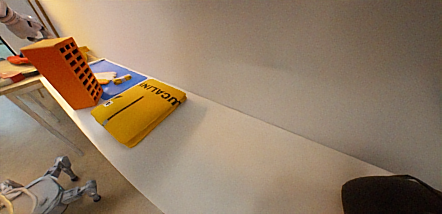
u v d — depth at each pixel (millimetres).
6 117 1250
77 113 419
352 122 304
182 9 374
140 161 310
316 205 248
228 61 403
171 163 315
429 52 172
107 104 399
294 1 238
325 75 284
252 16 296
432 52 170
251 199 259
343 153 358
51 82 343
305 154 354
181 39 442
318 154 354
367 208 190
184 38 434
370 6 185
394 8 170
